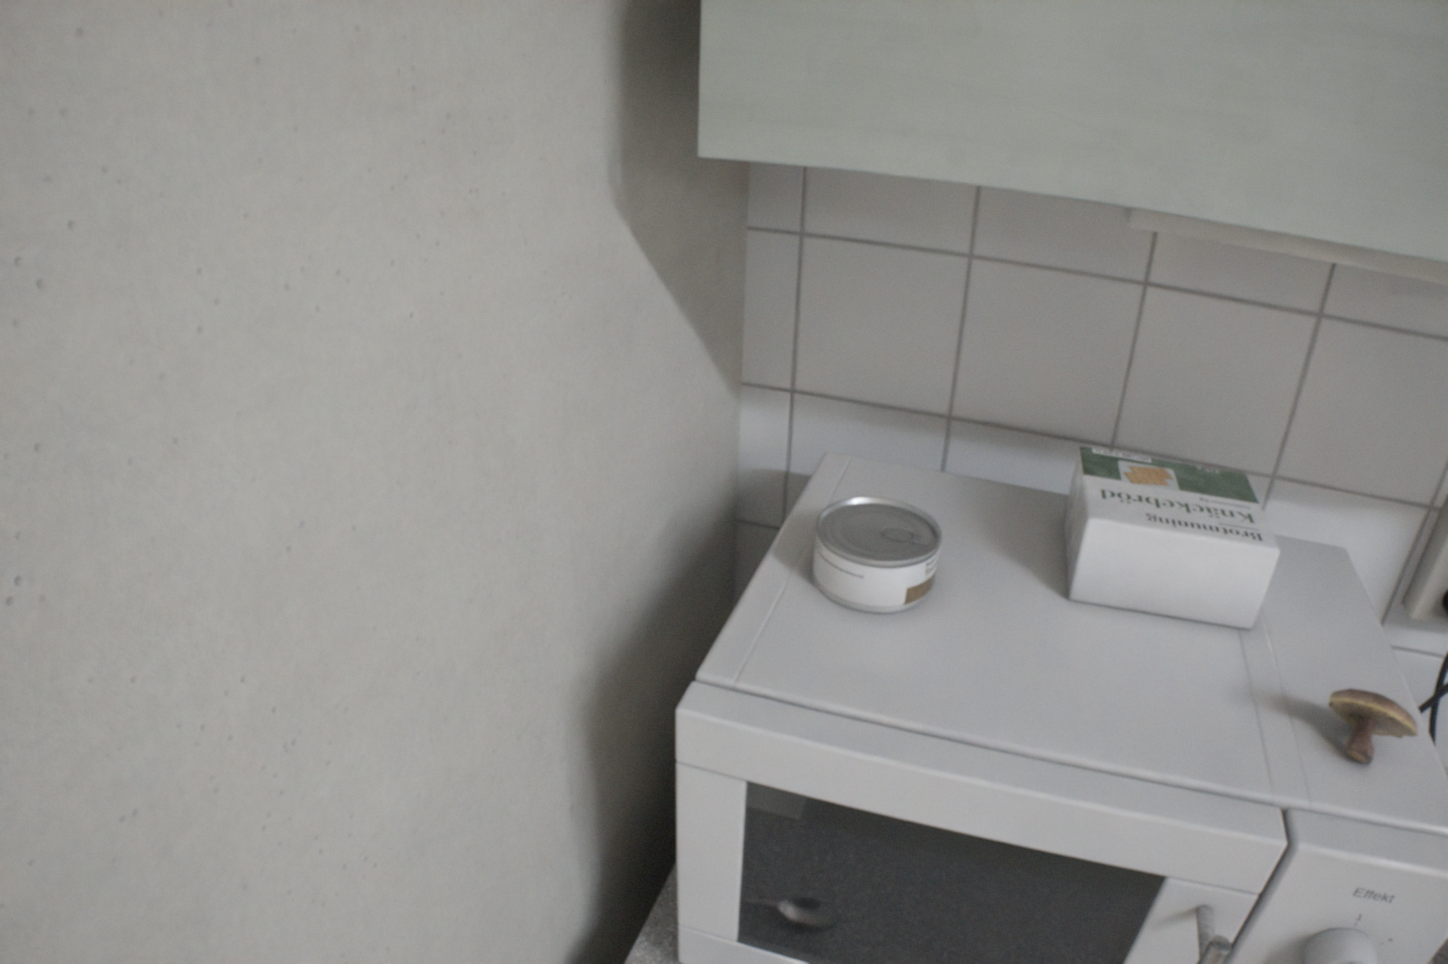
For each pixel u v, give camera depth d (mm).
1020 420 817
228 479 302
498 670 523
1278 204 393
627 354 621
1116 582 605
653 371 672
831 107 444
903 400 847
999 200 738
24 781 236
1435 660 774
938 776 483
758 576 640
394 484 399
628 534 683
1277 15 358
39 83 206
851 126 445
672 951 668
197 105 256
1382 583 763
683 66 614
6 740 229
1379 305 667
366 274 354
